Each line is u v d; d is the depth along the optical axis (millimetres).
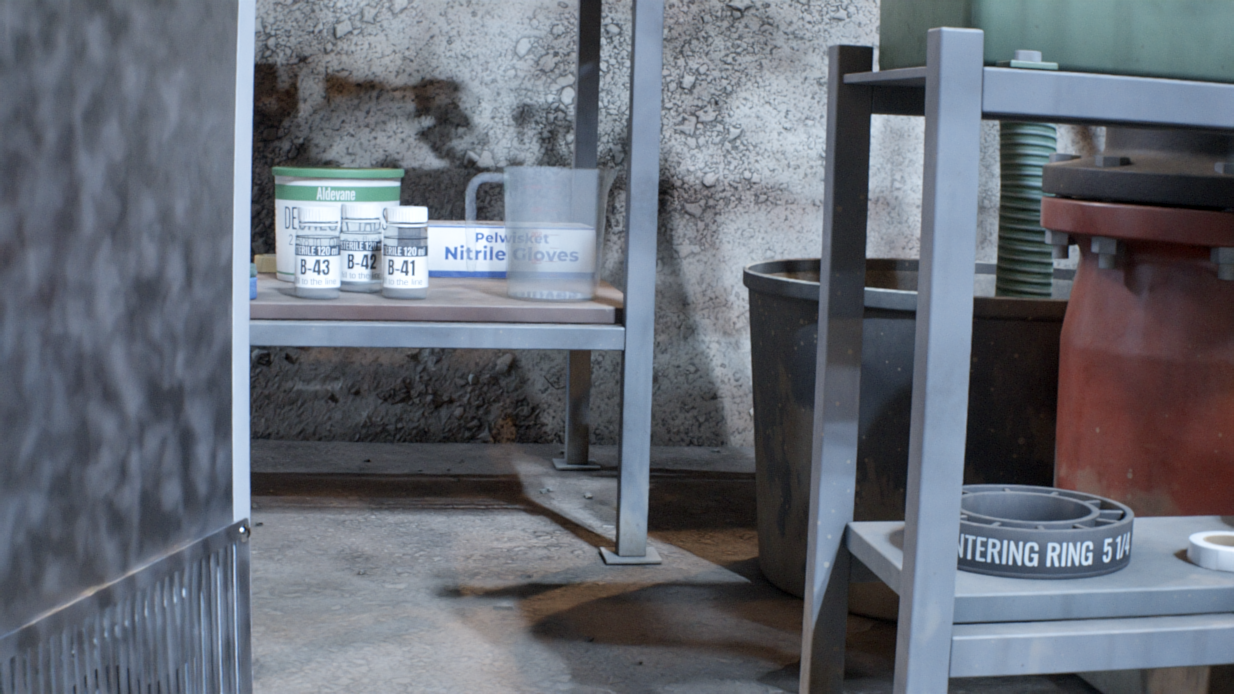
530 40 2848
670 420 2594
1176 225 1281
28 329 673
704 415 2602
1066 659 969
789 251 2776
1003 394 1582
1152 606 999
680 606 1702
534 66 2836
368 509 2088
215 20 823
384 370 2597
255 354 2588
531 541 1959
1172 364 1314
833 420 1154
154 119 769
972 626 979
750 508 2169
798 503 1713
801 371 1683
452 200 2736
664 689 1442
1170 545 1109
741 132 2827
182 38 790
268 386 2567
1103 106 929
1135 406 1337
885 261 2031
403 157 2753
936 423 939
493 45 2838
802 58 2879
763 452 1776
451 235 2171
